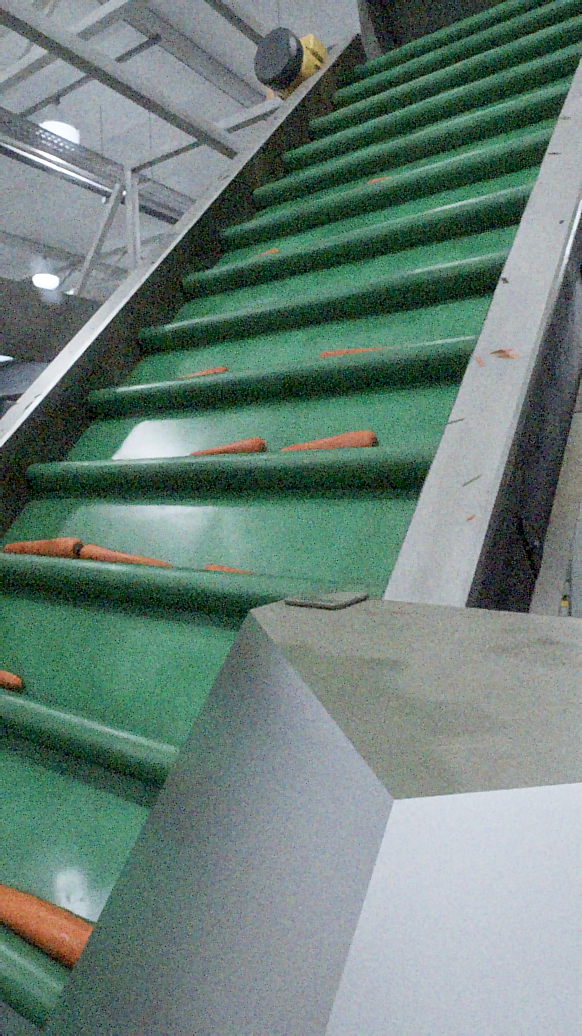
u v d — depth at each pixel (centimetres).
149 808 58.9
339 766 22.6
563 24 139.2
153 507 91.6
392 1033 15.9
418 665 32.0
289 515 77.5
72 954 49.5
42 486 108.0
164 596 73.9
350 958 16.6
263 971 19.5
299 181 149.3
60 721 65.5
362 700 27.2
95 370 120.3
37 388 114.4
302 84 183.4
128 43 598.7
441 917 17.3
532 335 63.5
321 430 86.1
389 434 79.4
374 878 17.6
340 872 19.0
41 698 75.2
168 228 1046.4
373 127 151.8
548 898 17.8
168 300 135.2
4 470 105.9
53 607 86.2
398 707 26.3
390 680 29.8
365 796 20.1
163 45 575.5
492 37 160.3
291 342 106.2
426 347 81.0
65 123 629.9
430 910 17.4
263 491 82.9
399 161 136.8
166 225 1033.7
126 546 88.1
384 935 17.0
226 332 116.4
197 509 86.6
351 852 19.1
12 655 83.1
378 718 25.1
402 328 94.1
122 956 29.8
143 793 60.3
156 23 561.5
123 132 752.6
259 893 22.3
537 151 108.4
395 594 49.9
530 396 60.4
